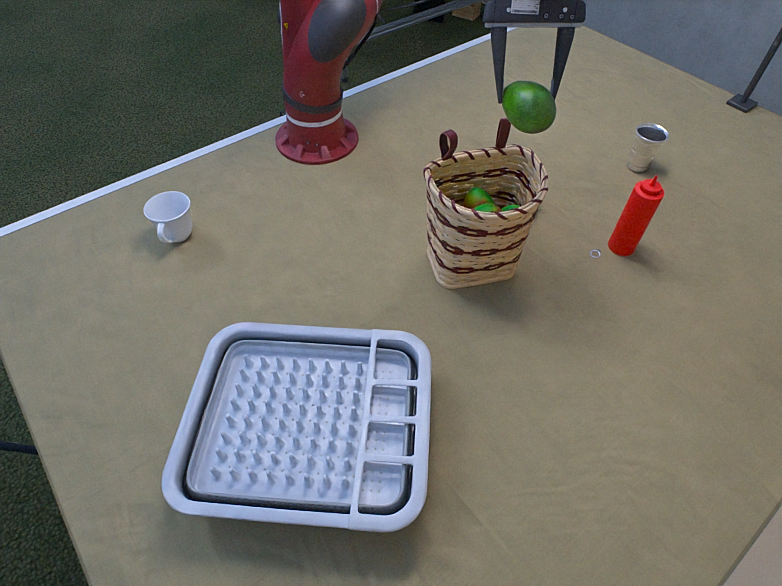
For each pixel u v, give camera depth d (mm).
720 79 2607
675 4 2612
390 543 739
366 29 1108
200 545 733
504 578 713
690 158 1318
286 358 883
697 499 784
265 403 797
